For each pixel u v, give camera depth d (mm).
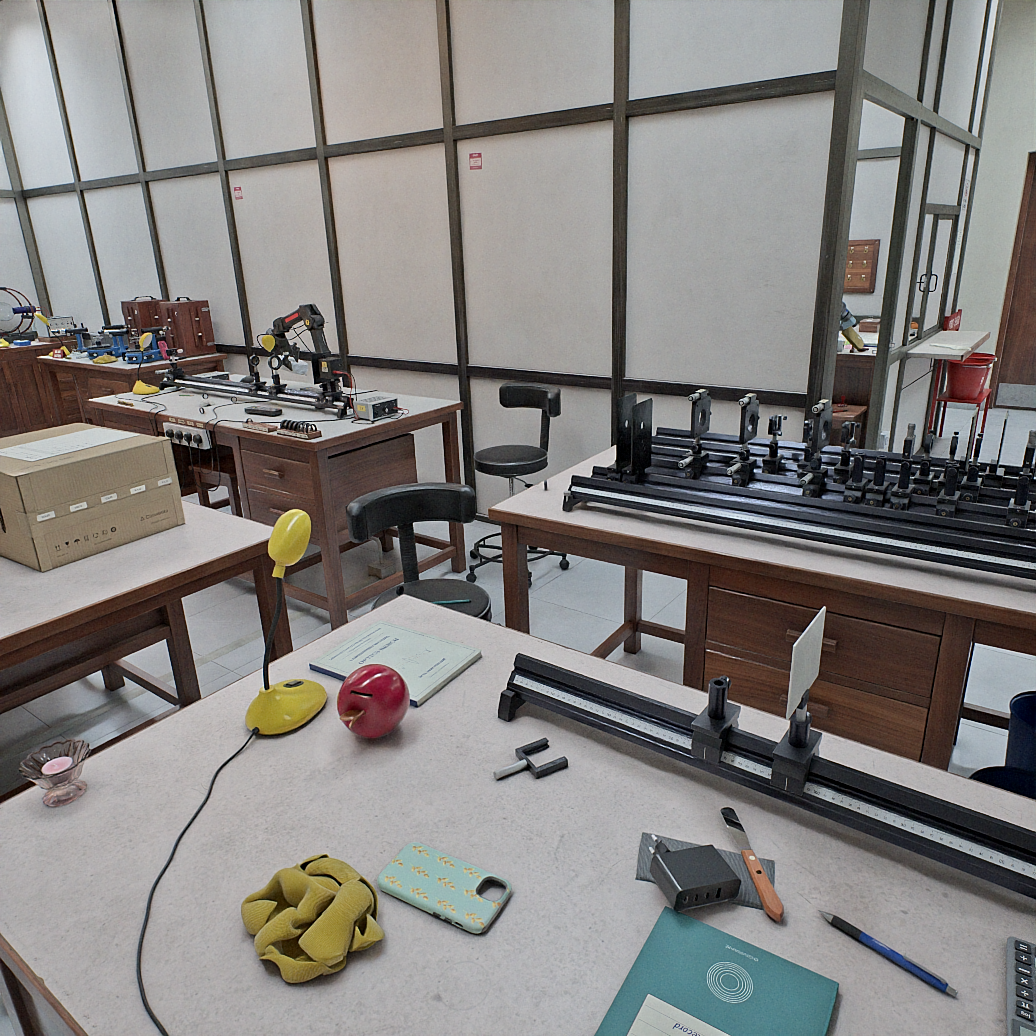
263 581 2067
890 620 1683
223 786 1090
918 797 900
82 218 6362
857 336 4599
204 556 1913
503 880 897
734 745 1027
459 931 848
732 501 1904
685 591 3638
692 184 3325
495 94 3768
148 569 1845
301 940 809
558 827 993
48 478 1822
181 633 2524
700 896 854
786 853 939
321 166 4572
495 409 4351
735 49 3069
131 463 1988
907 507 1904
